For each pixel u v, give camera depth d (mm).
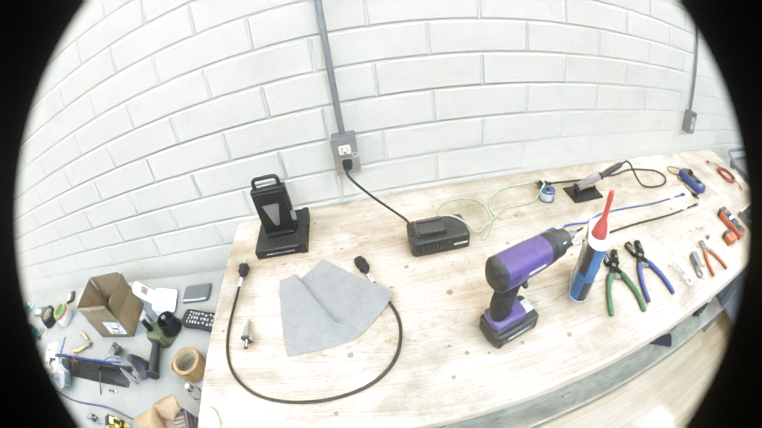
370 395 580
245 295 814
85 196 895
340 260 880
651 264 675
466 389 563
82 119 727
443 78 880
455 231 846
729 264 583
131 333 888
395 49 816
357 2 724
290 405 571
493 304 570
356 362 642
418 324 699
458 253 847
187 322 917
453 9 757
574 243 796
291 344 685
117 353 815
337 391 592
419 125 960
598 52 842
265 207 885
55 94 630
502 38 815
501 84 904
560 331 619
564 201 951
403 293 771
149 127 819
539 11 762
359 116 922
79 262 1072
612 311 607
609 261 717
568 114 981
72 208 908
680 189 908
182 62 731
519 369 573
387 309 740
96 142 792
